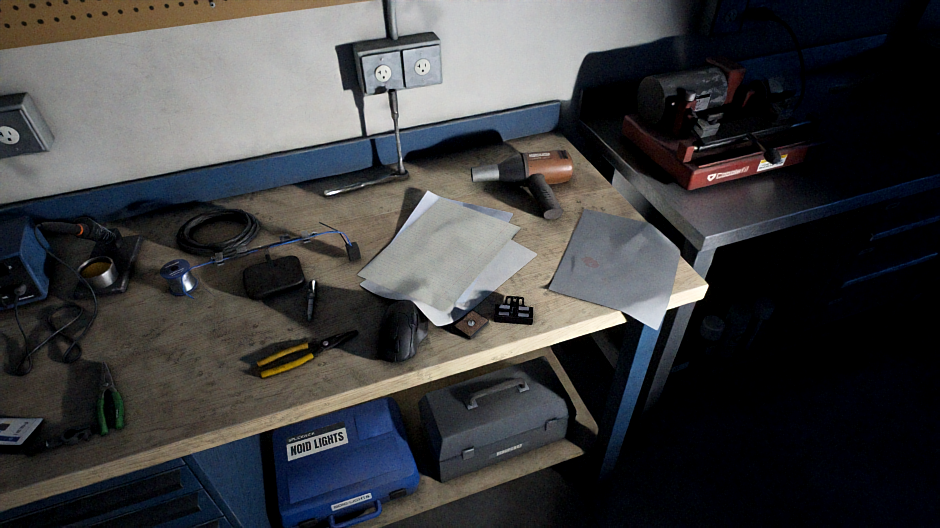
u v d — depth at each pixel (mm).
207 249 1140
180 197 1260
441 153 1423
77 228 1005
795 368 2002
